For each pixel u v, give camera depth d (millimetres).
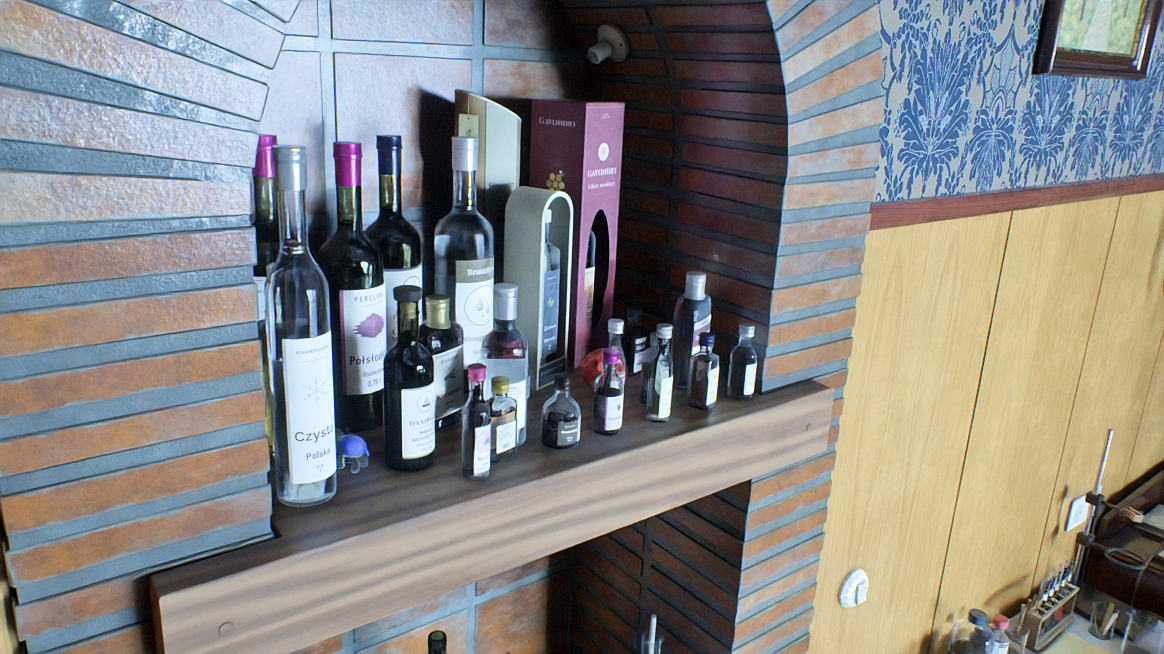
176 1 633
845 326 1284
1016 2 1420
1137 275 2022
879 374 1421
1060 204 1660
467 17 1213
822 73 1108
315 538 793
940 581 1790
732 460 1127
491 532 901
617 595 1542
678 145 1264
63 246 629
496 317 961
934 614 1812
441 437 1014
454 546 875
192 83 653
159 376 694
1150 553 2185
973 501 1781
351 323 974
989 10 1376
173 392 708
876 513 1538
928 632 1811
